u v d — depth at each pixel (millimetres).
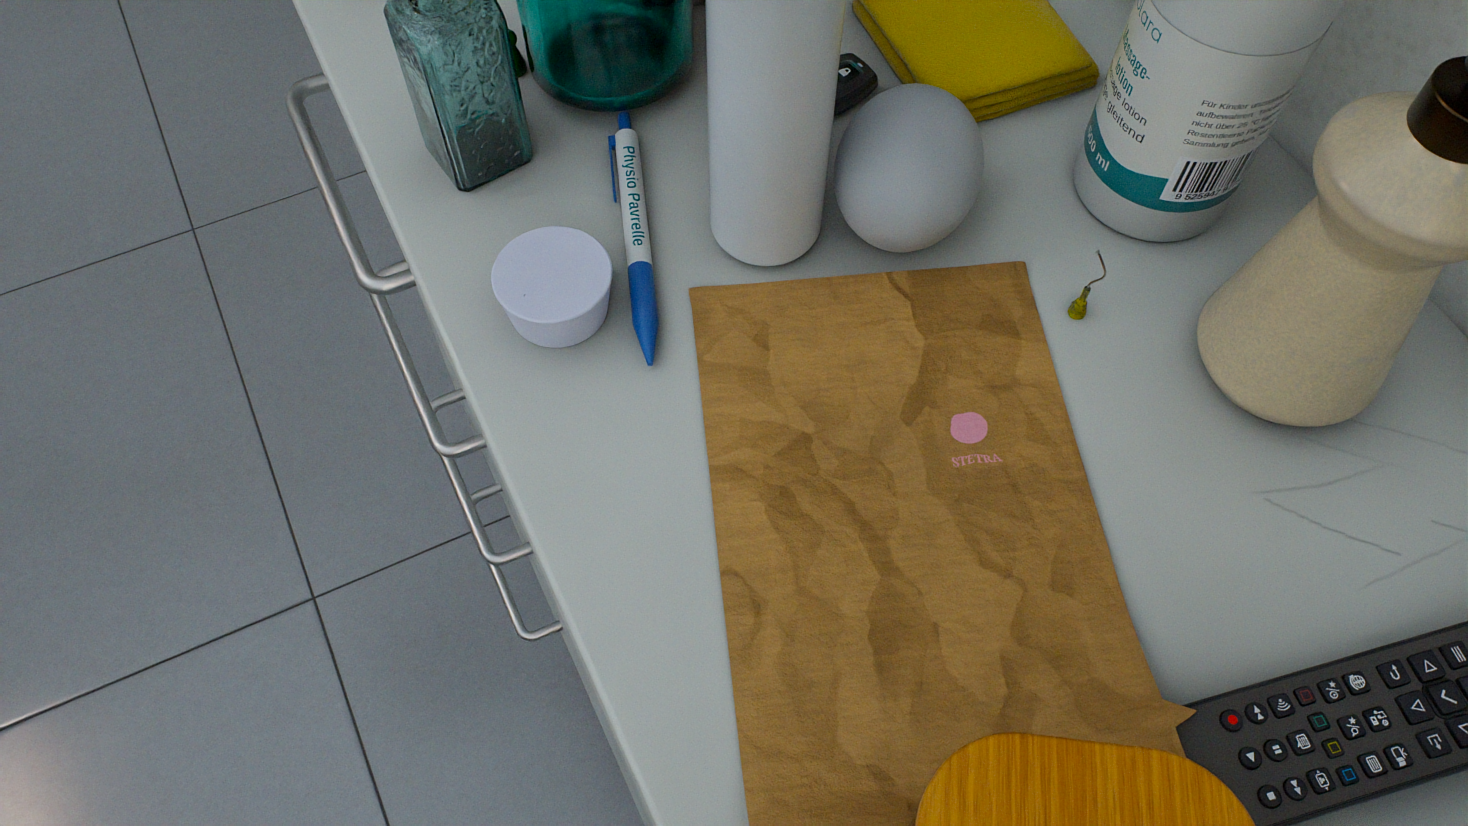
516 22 587
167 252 1595
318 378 1492
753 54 403
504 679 1294
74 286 1564
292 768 1243
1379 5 477
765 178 455
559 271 476
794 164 451
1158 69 445
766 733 404
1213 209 502
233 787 1233
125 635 1317
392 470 1425
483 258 511
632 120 554
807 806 386
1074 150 545
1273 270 428
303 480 1418
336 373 1496
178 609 1333
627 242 505
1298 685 400
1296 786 381
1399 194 365
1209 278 508
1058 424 467
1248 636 425
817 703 410
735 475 455
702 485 455
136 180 1660
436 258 511
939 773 257
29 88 1750
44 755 1249
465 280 505
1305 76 526
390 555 1368
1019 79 543
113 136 1702
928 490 452
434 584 1350
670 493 453
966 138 474
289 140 1700
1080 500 450
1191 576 437
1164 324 495
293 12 1838
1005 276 505
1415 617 429
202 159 1681
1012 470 457
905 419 469
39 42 1800
